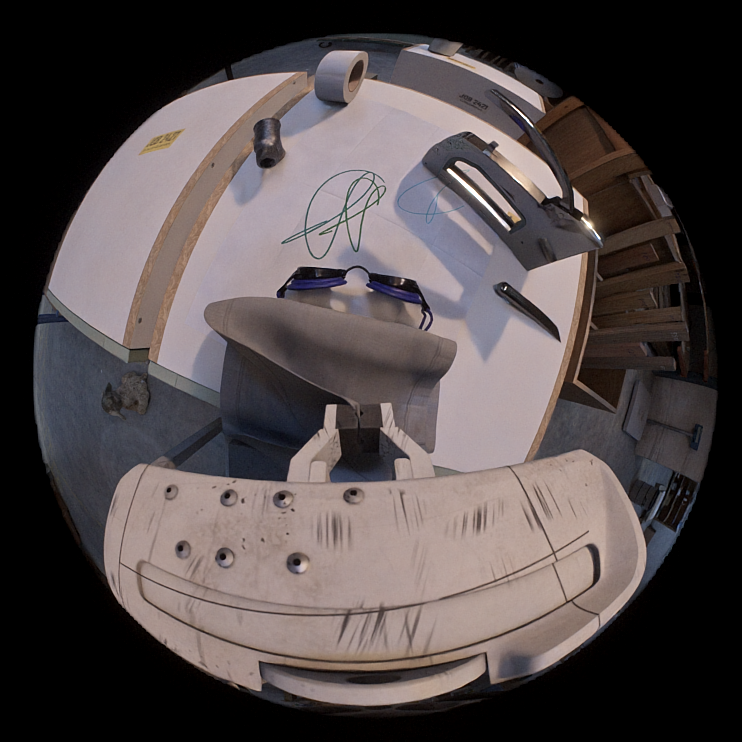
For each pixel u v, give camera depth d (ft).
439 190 0.841
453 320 0.914
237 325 0.690
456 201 0.857
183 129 0.572
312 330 0.706
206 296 0.769
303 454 0.289
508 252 0.917
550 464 0.242
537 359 0.997
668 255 1.290
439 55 0.990
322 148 0.749
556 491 0.210
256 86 0.592
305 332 0.707
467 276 0.901
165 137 0.549
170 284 0.736
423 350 0.774
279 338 0.735
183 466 3.483
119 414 2.548
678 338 1.018
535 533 0.177
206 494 0.204
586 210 0.965
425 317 0.826
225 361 0.807
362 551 0.177
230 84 0.528
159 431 3.345
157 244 0.696
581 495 0.200
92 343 2.843
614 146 0.847
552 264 0.958
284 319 0.688
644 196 0.976
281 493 0.213
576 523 0.175
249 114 0.648
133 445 3.262
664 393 4.684
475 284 0.910
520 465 0.248
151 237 0.683
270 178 0.740
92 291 0.635
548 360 1.009
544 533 0.175
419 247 0.861
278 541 0.178
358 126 0.749
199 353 0.793
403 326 0.754
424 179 0.826
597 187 1.544
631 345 1.763
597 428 4.803
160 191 0.646
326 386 0.821
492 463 1.025
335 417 0.349
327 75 0.458
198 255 0.742
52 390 2.462
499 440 1.014
